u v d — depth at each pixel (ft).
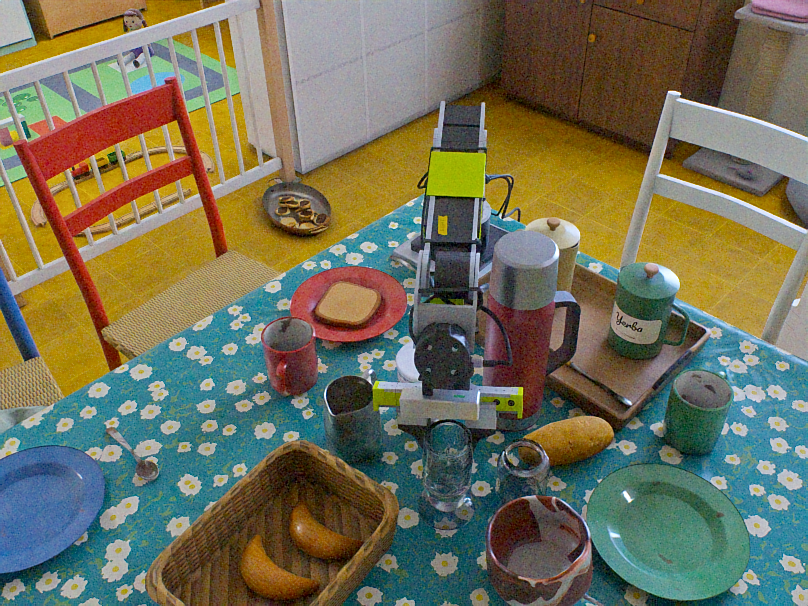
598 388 3.881
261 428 3.743
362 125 10.722
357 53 10.053
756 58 10.241
